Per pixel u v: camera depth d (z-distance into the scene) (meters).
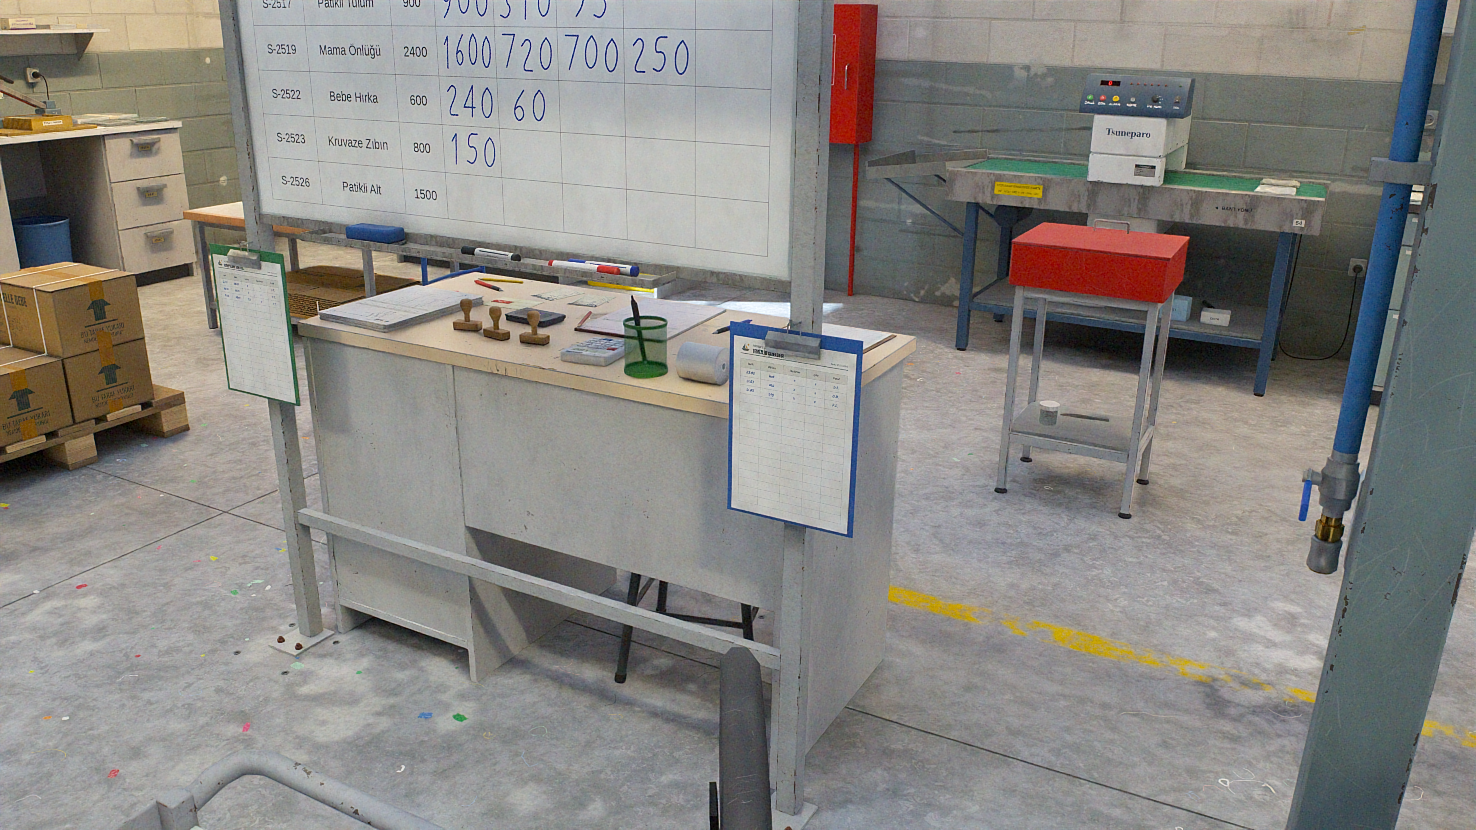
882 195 5.778
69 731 2.269
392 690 2.439
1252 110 4.841
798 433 1.787
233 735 2.272
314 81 2.119
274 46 2.143
